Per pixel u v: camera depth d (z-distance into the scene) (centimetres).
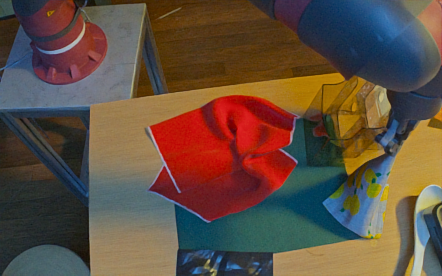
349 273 70.8
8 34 217.2
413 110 47.6
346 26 29.5
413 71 29.3
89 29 108.3
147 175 80.1
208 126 84.1
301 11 31.3
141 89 196.9
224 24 214.1
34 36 88.7
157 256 73.0
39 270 97.1
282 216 75.9
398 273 70.4
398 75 30.0
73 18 91.5
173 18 217.0
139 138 83.7
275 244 73.6
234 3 221.0
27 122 111.6
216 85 196.9
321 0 29.5
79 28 95.7
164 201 77.6
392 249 72.4
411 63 29.0
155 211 76.8
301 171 79.8
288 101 86.9
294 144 82.3
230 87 88.7
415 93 45.8
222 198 76.6
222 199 76.5
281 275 71.1
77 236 165.4
